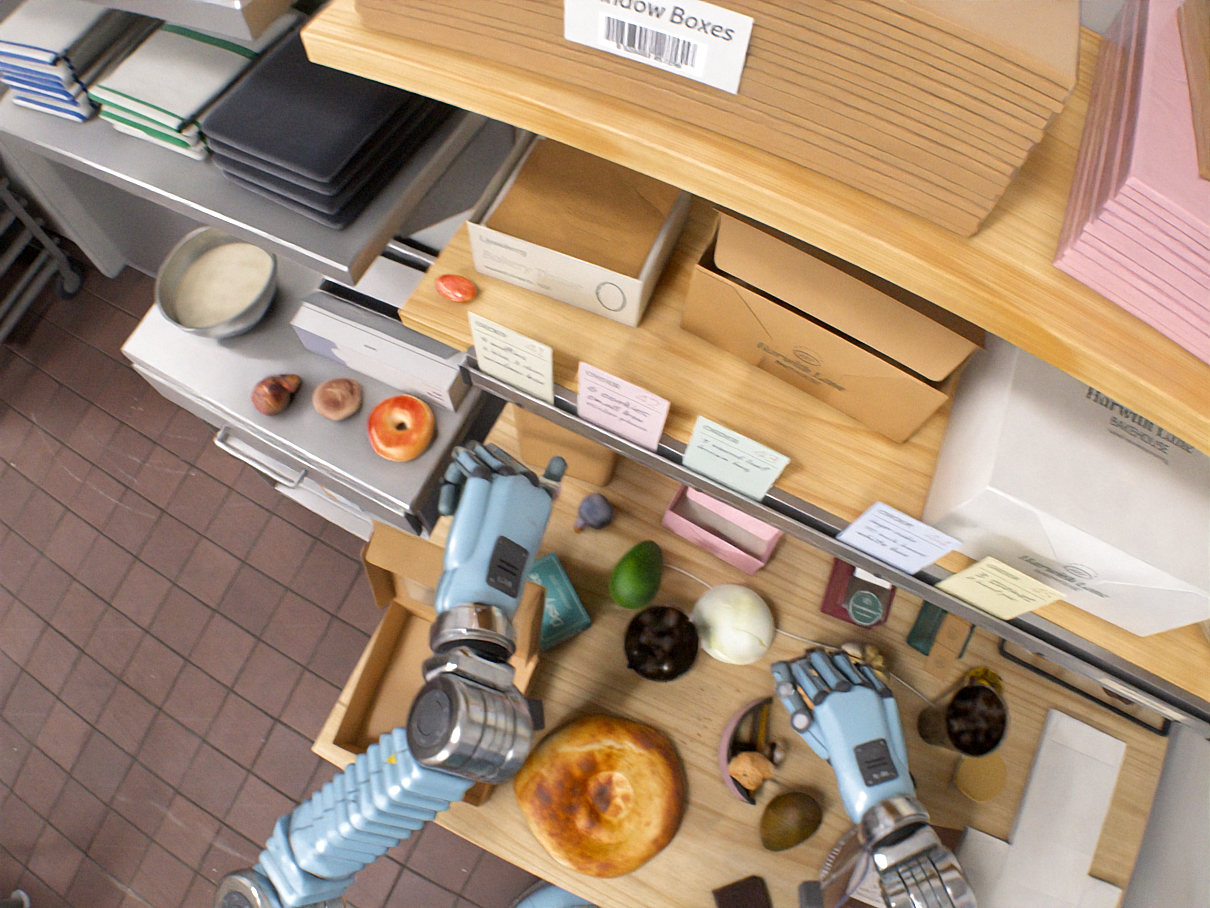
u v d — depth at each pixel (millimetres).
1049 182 367
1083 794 968
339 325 1107
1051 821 955
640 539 1097
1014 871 930
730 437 570
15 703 1776
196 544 1969
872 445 658
